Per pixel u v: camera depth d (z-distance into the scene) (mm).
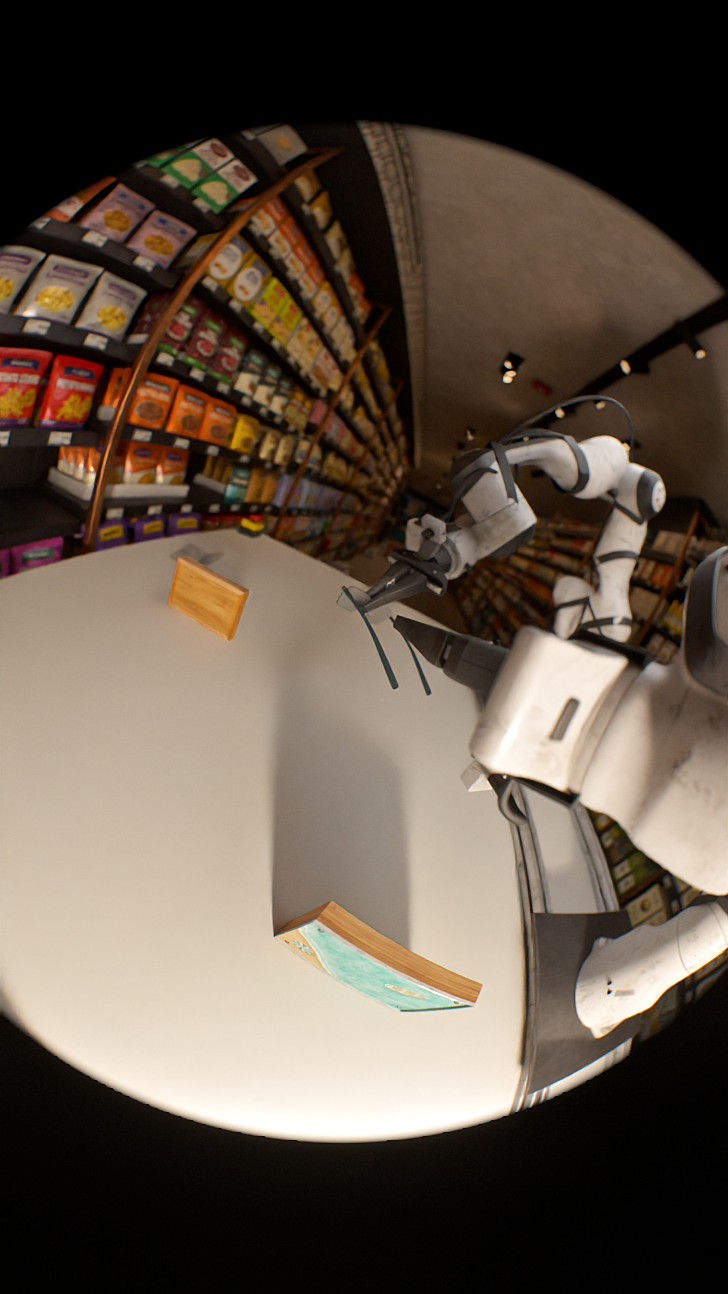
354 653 729
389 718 567
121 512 765
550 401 1772
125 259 200
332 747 444
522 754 119
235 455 1166
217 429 966
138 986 90
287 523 2190
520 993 148
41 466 658
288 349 976
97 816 206
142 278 302
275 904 219
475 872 323
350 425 2300
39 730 232
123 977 91
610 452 393
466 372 2099
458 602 6750
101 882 156
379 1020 125
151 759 294
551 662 112
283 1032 98
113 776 251
